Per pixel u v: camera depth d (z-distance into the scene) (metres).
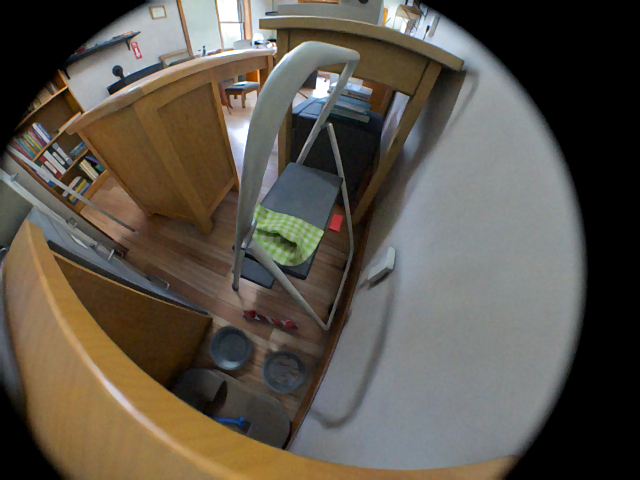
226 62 0.405
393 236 0.499
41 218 0.156
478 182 0.162
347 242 0.926
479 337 0.120
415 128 0.461
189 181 0.636
